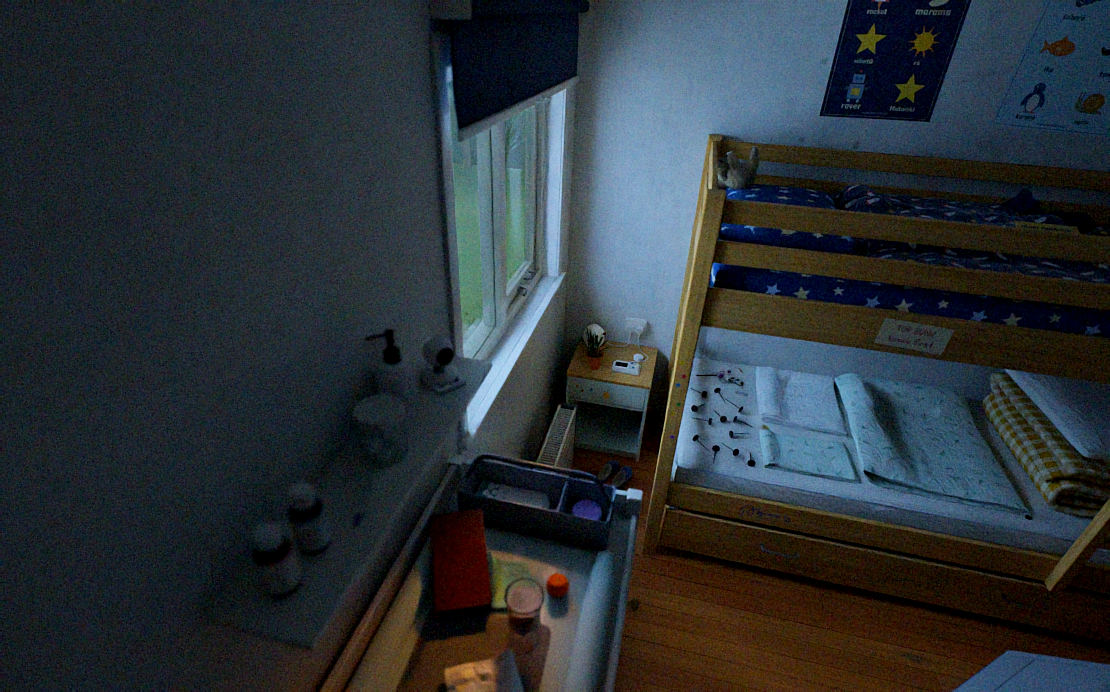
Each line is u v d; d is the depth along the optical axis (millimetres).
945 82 2194
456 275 1442
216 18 639
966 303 1693
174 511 690
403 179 1117
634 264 2885
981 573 2154
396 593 1296
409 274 1207
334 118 875
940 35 2123
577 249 2917
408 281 1208
